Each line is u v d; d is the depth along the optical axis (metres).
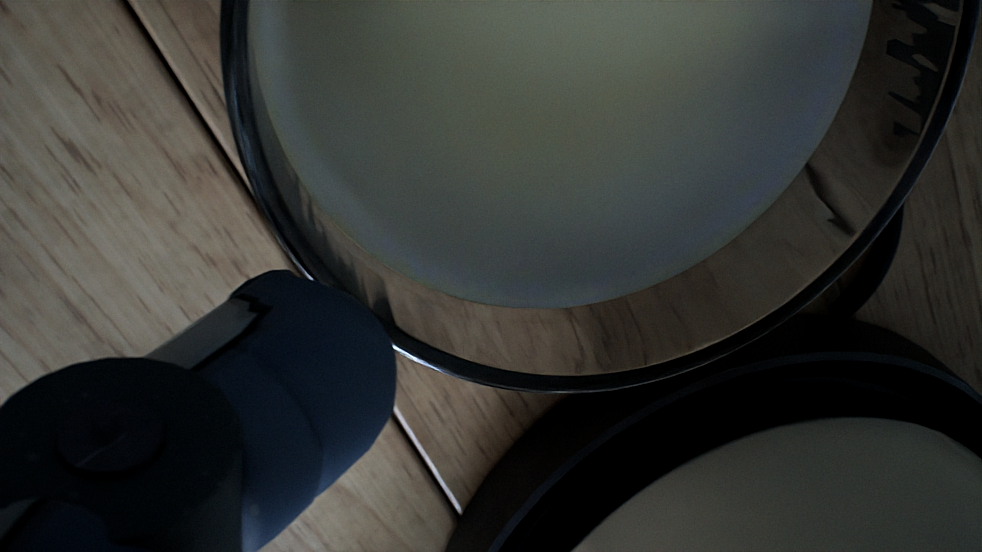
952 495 0.243
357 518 0.282
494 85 0.118
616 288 0.132
